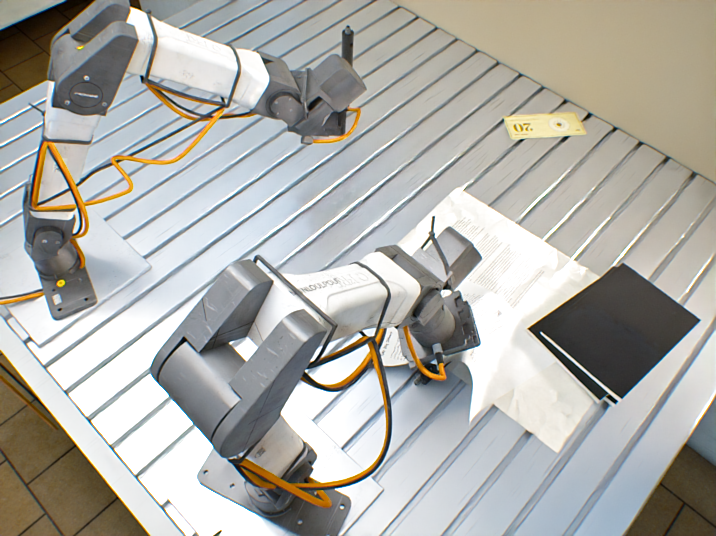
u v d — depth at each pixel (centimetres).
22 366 90.0
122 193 81.3
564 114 123.5
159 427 85.2
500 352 92.9
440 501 80.6
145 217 105.9
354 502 79.4
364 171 113.3
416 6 139.7
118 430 84.8
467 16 131.2
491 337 93.1
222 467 80.5
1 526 157.7
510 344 93.8
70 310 93.1
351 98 88.2
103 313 95.1
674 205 110.8
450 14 134.2
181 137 117.0
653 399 89.5
